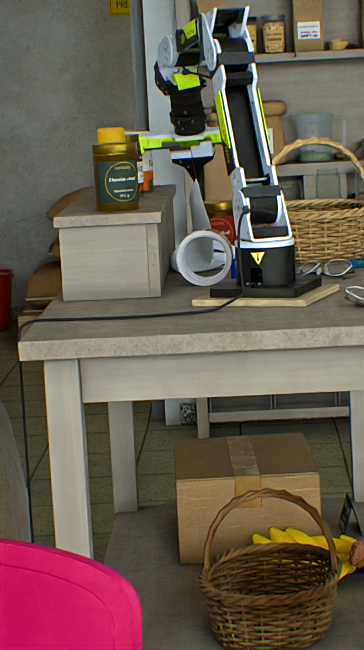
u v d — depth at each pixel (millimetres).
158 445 5136
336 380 2390
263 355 2388
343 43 5094
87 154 7801
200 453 3217
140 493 4557
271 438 3311
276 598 2511
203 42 2744
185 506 3024
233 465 3099
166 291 2815
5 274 7828
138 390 2402
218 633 2593
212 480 3017
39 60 7744
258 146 2704
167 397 2402
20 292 7909
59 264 7482
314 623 2566
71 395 2392
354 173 5276
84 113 7773
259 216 2637
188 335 2343
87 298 2755
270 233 2621
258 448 3229
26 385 6272
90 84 7752
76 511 2417
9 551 1628
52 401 2394
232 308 2571
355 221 3070
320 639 2606
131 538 3234
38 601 1611
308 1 5078
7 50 7742
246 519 3028
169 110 5276
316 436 5144
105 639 1571
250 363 2390
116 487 3428
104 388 2403
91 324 2482
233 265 2920
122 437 3412
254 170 2700
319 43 5074
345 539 3004
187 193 4993
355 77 5215
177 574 2985
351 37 5197
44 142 7800
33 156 7811
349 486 4511
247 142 2712
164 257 2926
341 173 5110
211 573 2673
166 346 2346
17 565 1624
